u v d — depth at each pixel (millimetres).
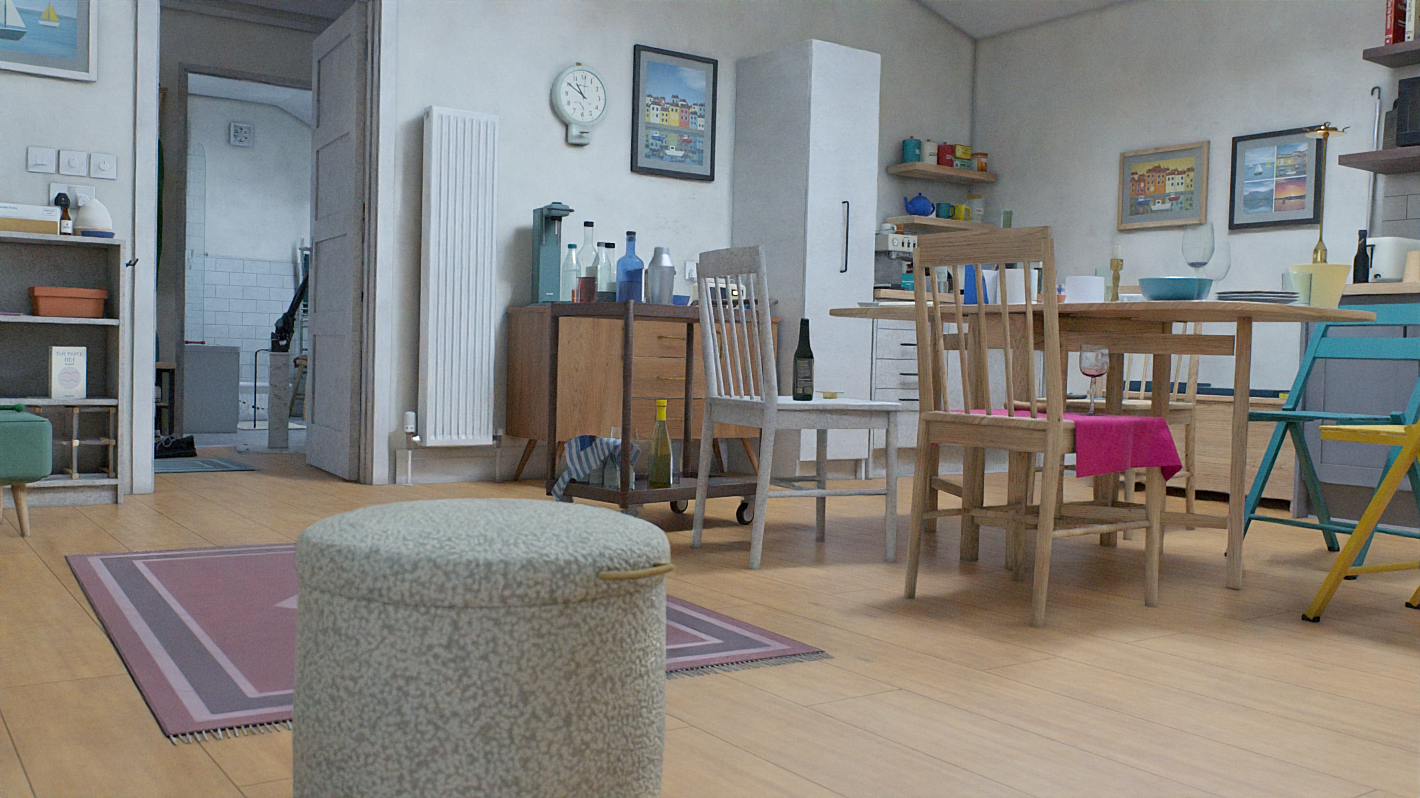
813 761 1772
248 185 9414
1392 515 4613
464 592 1176
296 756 1287
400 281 5149
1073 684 2238
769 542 3840
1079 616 2843
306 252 9687
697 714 1987
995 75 6888
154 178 4579
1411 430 2662
